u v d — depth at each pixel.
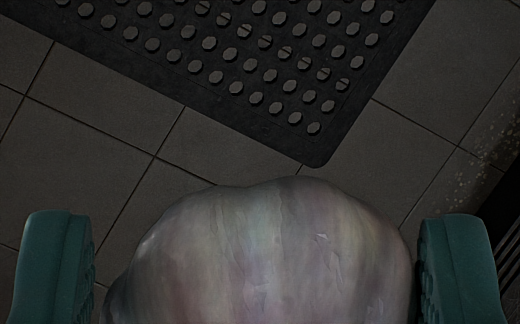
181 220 0.216
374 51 1.725
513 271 1.787
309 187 0.218
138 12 1.613
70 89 1.649
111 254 1.812
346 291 0.210
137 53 1.636
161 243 0.216
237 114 1.727
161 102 1.695
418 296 0.227
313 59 1.707
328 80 1.733
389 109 1.797
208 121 1.730
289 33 1.676
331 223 0.213
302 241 0.210
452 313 0.205
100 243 1.797
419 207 1.907
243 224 0.212
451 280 0.211
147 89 1.679
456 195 1.913
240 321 0.207
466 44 1.766
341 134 1.793
